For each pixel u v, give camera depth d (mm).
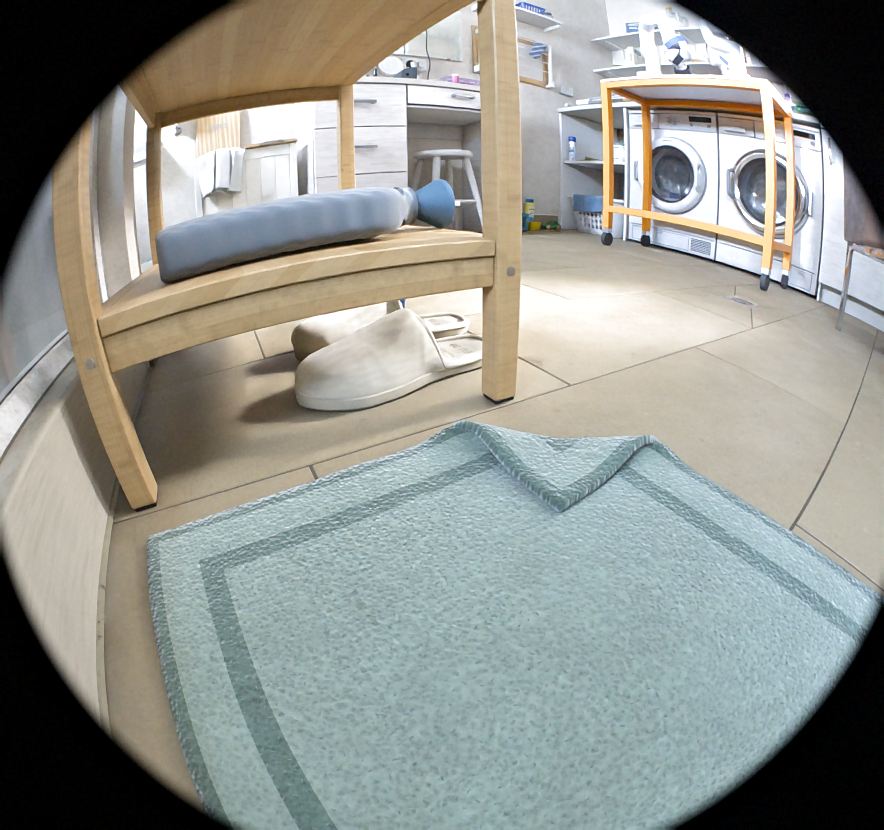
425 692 177
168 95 381
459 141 2055
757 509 271
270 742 142
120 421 255
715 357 581
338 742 148
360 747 147
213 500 312
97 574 213
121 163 410
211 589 225
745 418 413
